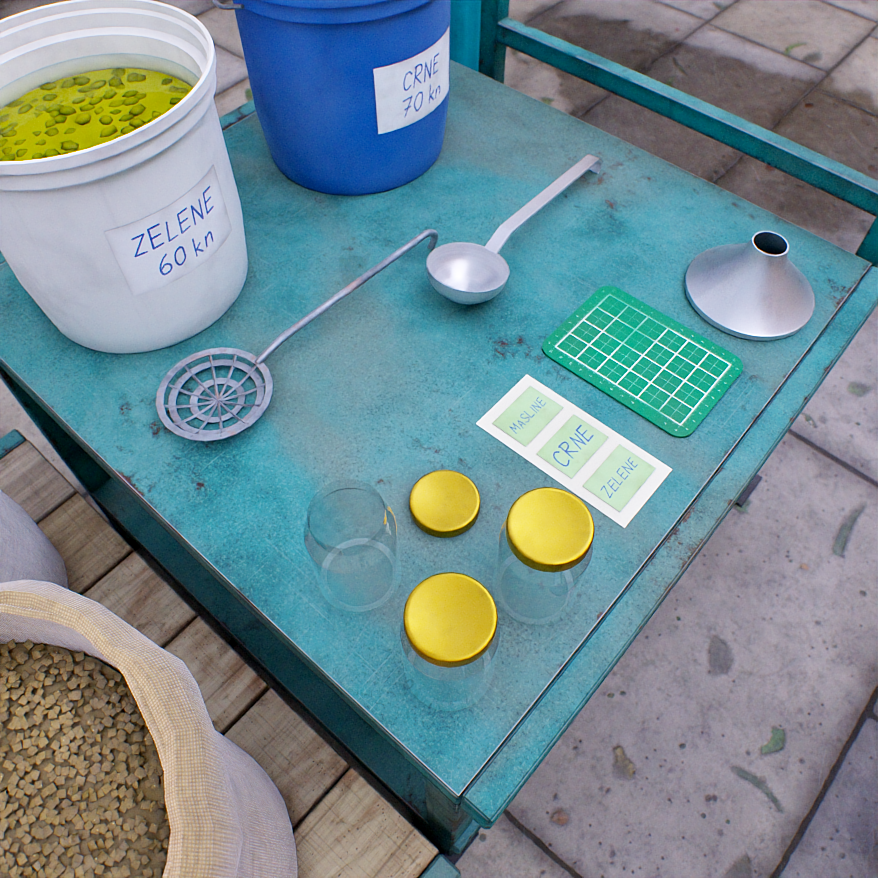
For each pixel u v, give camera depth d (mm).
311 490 699
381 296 837
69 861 439
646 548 666
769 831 1032
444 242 886
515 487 701
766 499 1332
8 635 507
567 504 557
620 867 1010
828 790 1061
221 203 732
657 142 1917
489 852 1022
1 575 725
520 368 780
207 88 639
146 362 785
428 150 931
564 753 1095
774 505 1325
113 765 469
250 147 992
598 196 934
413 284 847
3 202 619
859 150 1910
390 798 1061
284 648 1021
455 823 703
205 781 418
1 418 1432
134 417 746
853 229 1736
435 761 567
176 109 607
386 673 605
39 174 582
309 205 924
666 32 2233
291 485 702
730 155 1890
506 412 746
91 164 589
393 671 606
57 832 445
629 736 1108
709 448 725
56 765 469
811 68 2131
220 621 1042
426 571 654
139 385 768
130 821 449
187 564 1090
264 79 830
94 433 735
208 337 804
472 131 1010
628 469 709
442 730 580
